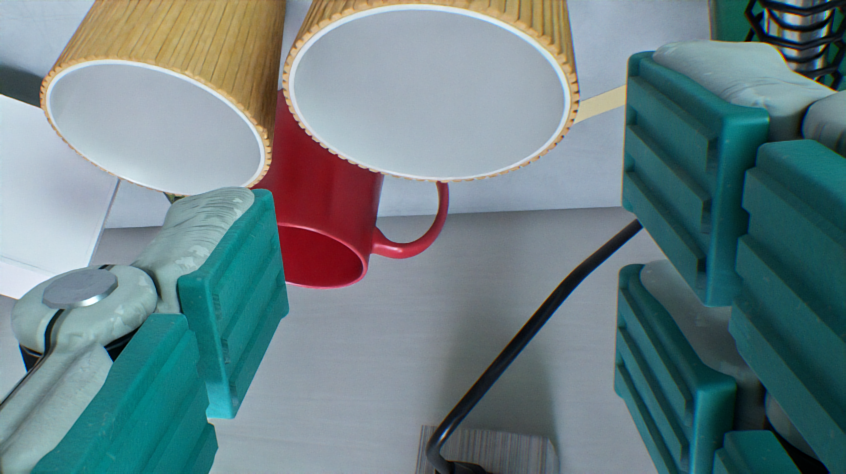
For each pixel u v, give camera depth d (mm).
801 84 67
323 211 420
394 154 327
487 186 516
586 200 504
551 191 504
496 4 236
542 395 478
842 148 56
